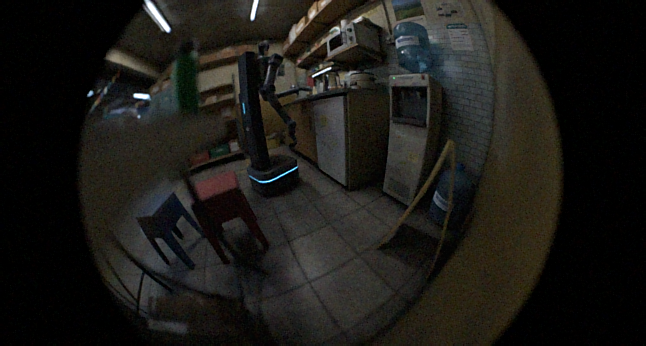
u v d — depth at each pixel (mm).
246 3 761
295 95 2946
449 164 797
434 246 588
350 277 554
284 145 2982
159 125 50
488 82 299
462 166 571
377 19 754
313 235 829
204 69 1706
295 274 589
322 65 1593
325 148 1362
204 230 511
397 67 903
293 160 1346
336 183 1381
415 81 604
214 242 551
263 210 1074
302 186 1379
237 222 941
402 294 411
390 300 402
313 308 423
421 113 730
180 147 83
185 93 178
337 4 798
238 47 1714
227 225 905
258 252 709
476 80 379
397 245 674
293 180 1379
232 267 591
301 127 1790
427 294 279
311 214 1009
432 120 657
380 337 219
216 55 1701
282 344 254
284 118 1095
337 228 866
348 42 857
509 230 57
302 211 1045
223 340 120
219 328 152
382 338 198
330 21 1190
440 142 827
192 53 150
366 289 482
